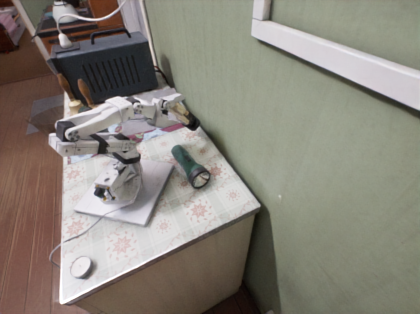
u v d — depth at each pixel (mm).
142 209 503
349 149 273
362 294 338
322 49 246
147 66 873
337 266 370
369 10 204
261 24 321
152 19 937
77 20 1876
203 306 922
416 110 197
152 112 487
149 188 546
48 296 1063
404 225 242
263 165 485
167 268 525
